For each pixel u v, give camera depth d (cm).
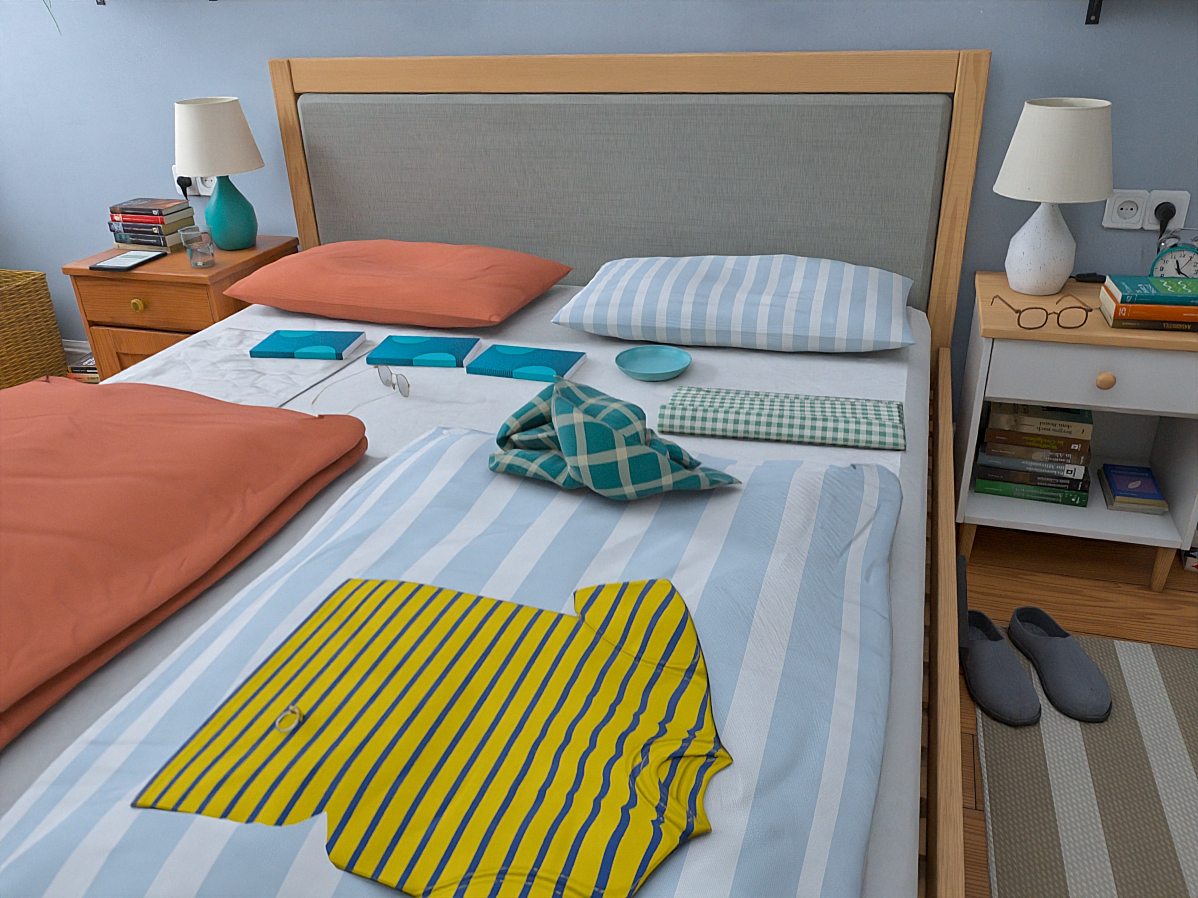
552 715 80.3
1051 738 161.5
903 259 213.0
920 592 121.7
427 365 189.7
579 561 101.9
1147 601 195.3
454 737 78.5
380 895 68.0
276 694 83.8
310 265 217.3
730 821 72.6
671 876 67.5
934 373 222.9
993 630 181.0
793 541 107.8
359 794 73.1
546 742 77.7
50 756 97.0
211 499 129.1
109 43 259.4
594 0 216.5
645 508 113.7
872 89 200.7
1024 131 184.8
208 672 91.8
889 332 178.7
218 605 119.5
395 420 167.4
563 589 96.7
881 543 114.7
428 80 229.3
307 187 251.9
